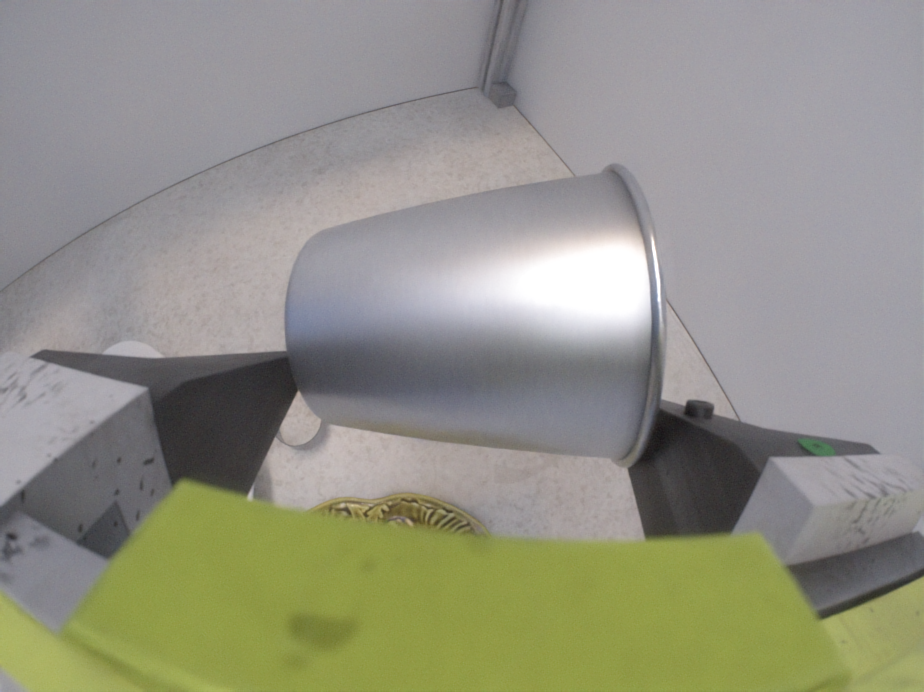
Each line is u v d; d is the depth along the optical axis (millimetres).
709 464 61
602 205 76
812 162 240
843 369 280
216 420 62
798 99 224
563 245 74
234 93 380
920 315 196
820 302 283
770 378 364
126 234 400
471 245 78
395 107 525
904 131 158
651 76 339
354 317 81
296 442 353
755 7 210
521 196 84
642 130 386
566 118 479
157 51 278
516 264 75
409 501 334
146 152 369
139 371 52
